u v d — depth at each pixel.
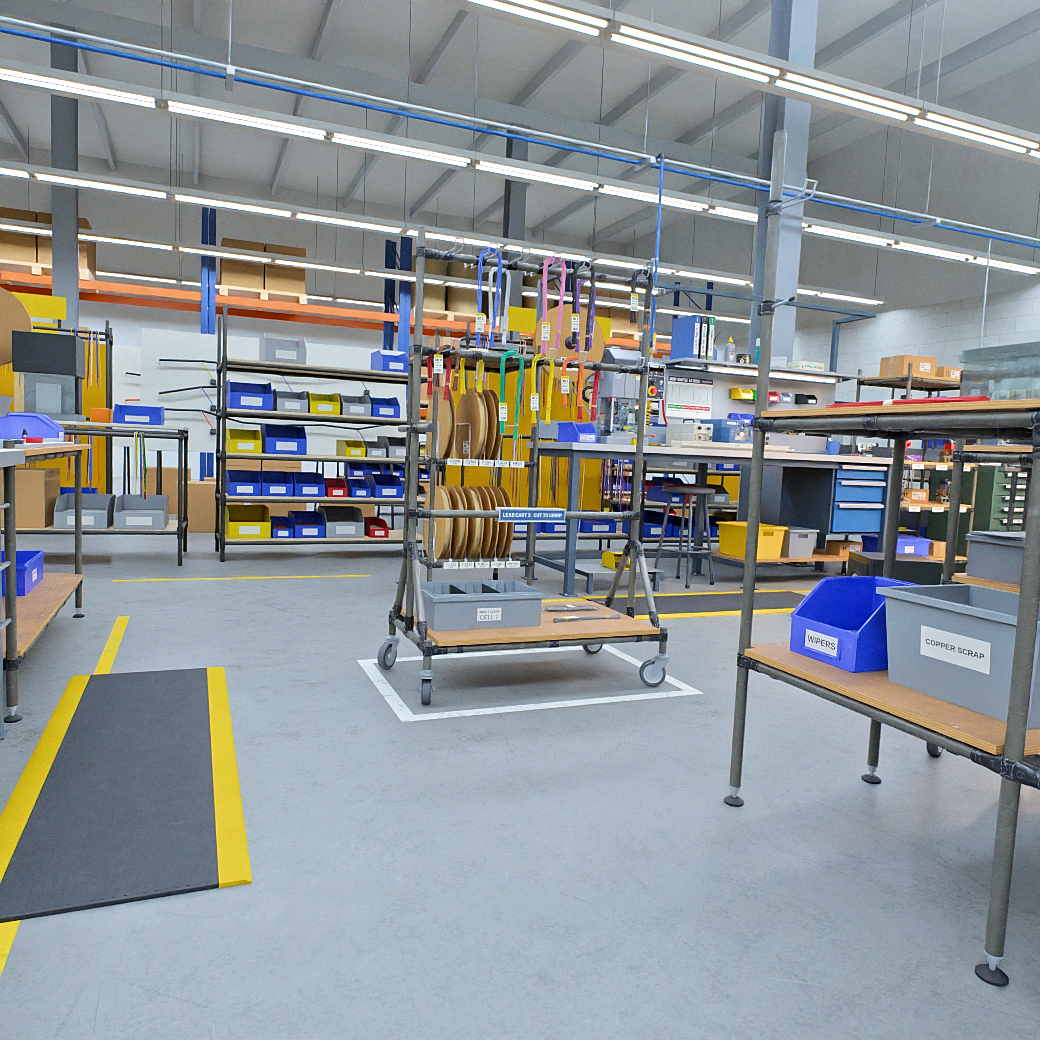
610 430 4.835
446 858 1.638
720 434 5.258
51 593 3.145
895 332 11.743
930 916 1.503
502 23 9.560
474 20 9.520
